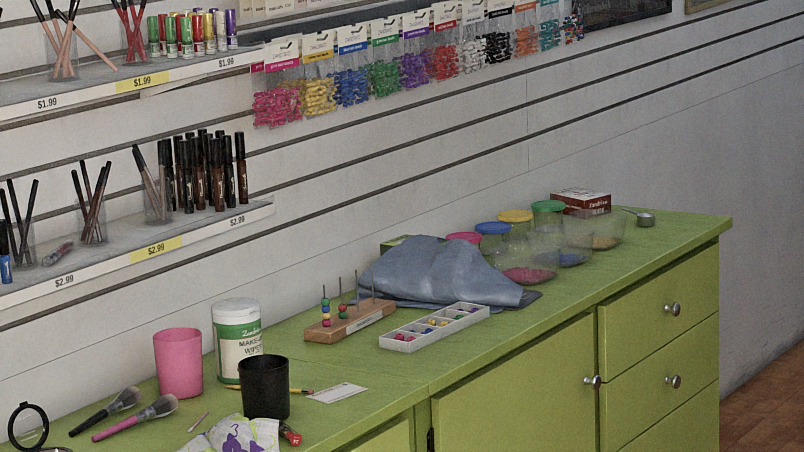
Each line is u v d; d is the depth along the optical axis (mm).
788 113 5199
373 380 2796
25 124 2588
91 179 2700
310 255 3211
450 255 3192
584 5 4016
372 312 3102
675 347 3610
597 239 3599
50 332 2658
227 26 2740
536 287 3290
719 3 4653
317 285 3239
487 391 2959
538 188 3927
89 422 2628
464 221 3667
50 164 2640
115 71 2562
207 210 2781
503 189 3793
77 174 2535
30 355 2627
